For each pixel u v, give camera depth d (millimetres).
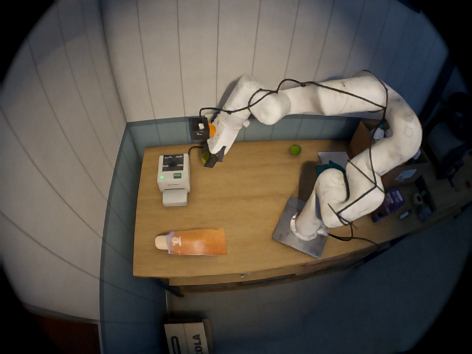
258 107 541
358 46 721
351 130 1140
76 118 489
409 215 911
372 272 1562
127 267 789
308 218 736
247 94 550
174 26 626
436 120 1020
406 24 582
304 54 765
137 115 911
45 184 351
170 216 867
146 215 860
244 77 550
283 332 1302
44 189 346
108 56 654
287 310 1407
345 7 580
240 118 607
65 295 341
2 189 209
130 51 667
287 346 1231
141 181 953
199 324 959
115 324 543
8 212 220
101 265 571
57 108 389
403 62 758
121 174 855
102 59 608
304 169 1044
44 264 300
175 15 592
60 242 381
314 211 694
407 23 576
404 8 516
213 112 964
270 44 726
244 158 1061
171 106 906
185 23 624
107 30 571
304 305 1427
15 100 231
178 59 736
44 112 337
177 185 876
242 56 761
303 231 804
